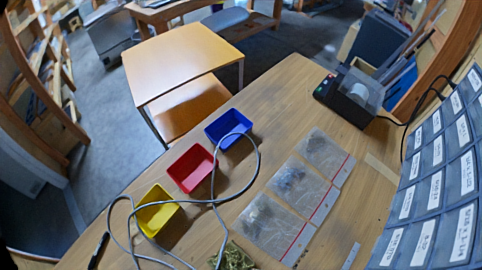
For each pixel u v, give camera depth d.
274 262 0.289
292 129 0.467
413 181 0.213
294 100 0.525
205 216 0.333
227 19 2.014
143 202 0.311
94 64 1.985
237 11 2.128
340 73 0.463
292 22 2.842
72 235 0.781
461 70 0.289
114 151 1.290
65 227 0.793
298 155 0.427
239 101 0.507
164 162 0.389
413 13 1.191
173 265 0.265
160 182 0.362
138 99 0.537
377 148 0.452
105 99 1.607
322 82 0.543
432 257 0.082
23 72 0.428
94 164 1.190
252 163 0.408
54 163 0.924
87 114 1.474
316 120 0.490
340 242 0.311
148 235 0.268
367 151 0.444
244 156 0.416
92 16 1.397
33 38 1.007
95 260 0.217
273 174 0.396
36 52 0.684
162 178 0.367
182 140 0.426
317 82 0.582
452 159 0.137
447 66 0.342
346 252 0.297
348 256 0.290
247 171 0.396
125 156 1.281
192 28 0.823
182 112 0.878
